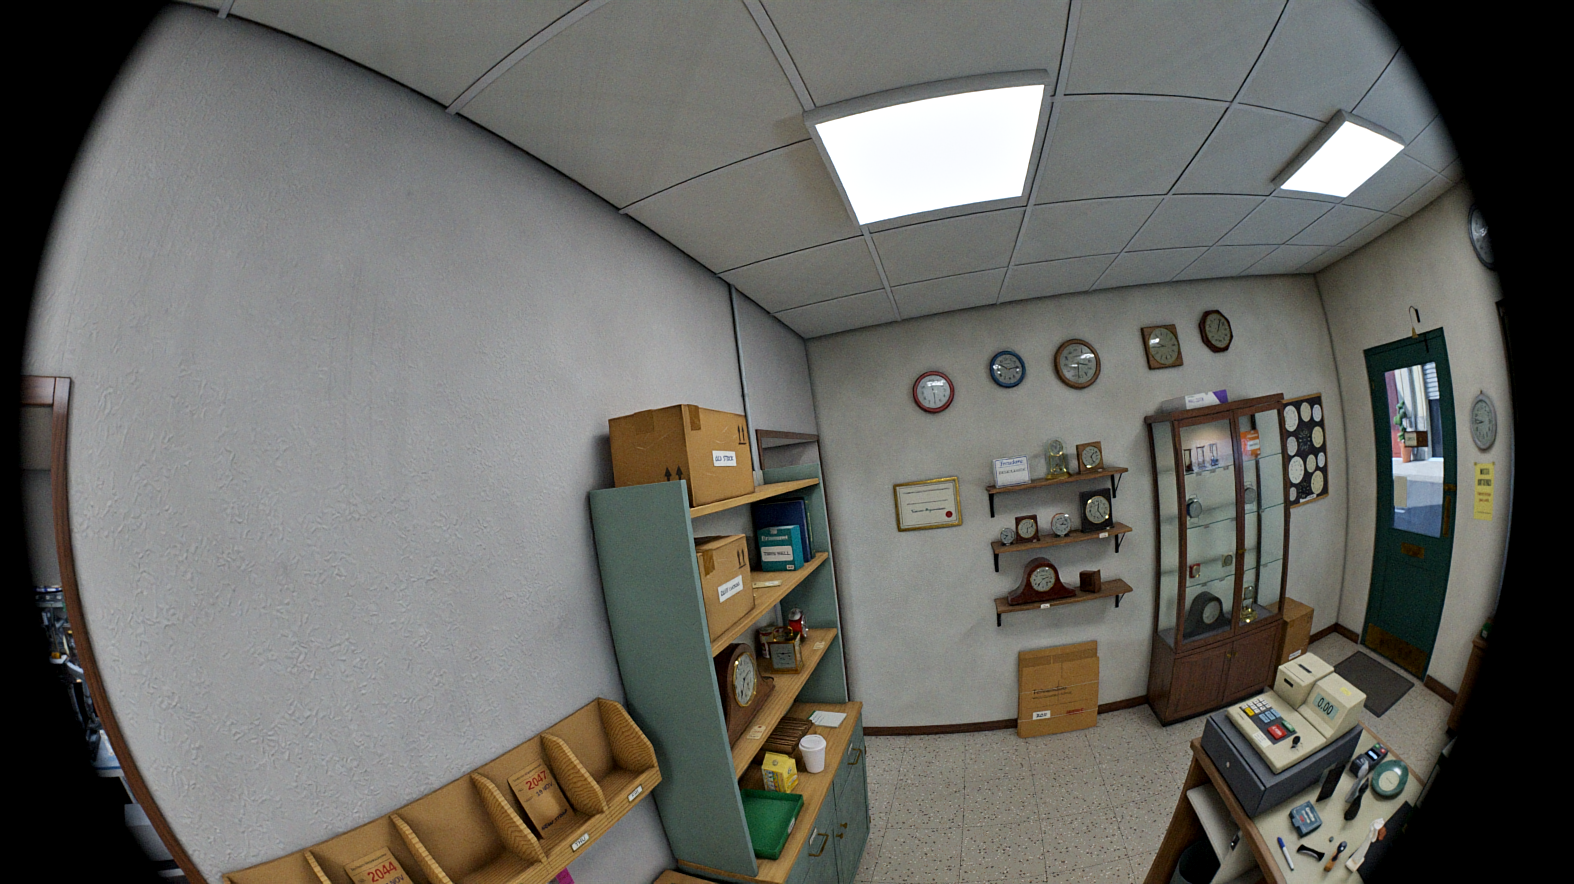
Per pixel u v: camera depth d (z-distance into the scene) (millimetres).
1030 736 2241
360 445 512
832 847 1208
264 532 344
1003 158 1033
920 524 2698
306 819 239
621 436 1019
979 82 750
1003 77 728
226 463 299
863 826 1628
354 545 479
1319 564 1537
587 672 874
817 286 2064
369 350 535
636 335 1253
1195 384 2051
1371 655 826
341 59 366
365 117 461
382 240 546
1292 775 342
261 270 341
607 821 646
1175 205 1204
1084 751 1900
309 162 381
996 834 1515
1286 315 1701
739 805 852
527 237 881
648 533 922
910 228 1545
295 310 406
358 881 242
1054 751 2017
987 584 2542
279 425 385
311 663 362
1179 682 1723
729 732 998
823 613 1829
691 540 896
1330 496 1525
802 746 1322
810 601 1849
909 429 2735
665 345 1392
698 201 1243
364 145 476
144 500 164
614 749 856
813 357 2953
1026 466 2329
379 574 509
